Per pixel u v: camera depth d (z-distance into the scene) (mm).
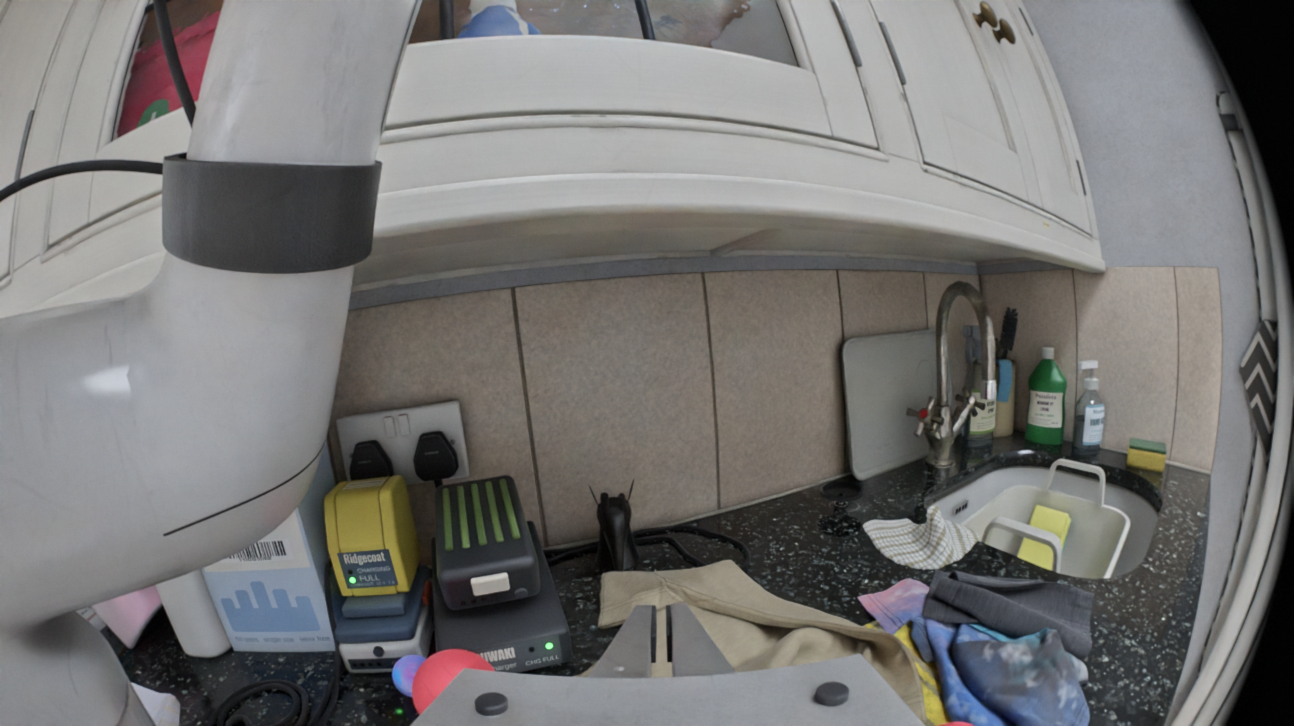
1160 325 252
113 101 146
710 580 385
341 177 73
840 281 605
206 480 78
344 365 494
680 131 212
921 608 280
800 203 222
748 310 579
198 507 78
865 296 617
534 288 525
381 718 275
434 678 254
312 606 353
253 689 282
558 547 561
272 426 87
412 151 190
